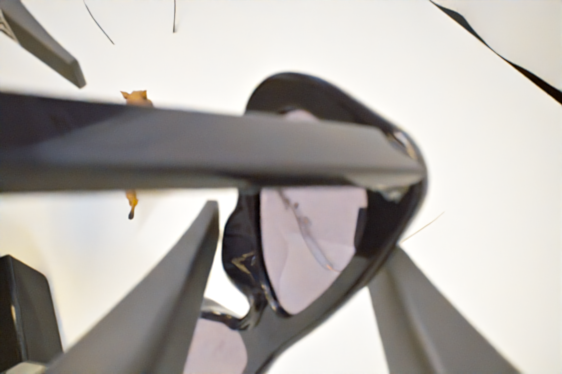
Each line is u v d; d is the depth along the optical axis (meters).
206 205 0.098
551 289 0.328
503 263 0.340
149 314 0.061
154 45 0.507
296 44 0.515
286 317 0.100
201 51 0.502
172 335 0.061
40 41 0.126
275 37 0.523
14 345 0.246
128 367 0.052
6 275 0.271
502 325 0.310
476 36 0.781
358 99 0.069
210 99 0.451
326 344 0.298
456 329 0.060
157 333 0.058
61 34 0.516
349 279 0.079
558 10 0.435
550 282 0.331
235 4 0.567
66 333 0.299
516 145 0.420
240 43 0.513
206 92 0.457
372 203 0.069
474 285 0.328
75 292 0.317
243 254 0.106
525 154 0.413
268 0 0.575
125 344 0.055
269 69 0.484
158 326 0.059
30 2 0.556
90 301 0.313
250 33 0.526
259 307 0.107
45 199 0.368
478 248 0.348
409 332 0.061
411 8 0.571
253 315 0.109
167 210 0.364
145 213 0.362
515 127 0.436
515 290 0.326
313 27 0.538
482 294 0.324
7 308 0.259
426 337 0.058
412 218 0.064
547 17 0.446
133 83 0.464
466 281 0.330
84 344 0.055
